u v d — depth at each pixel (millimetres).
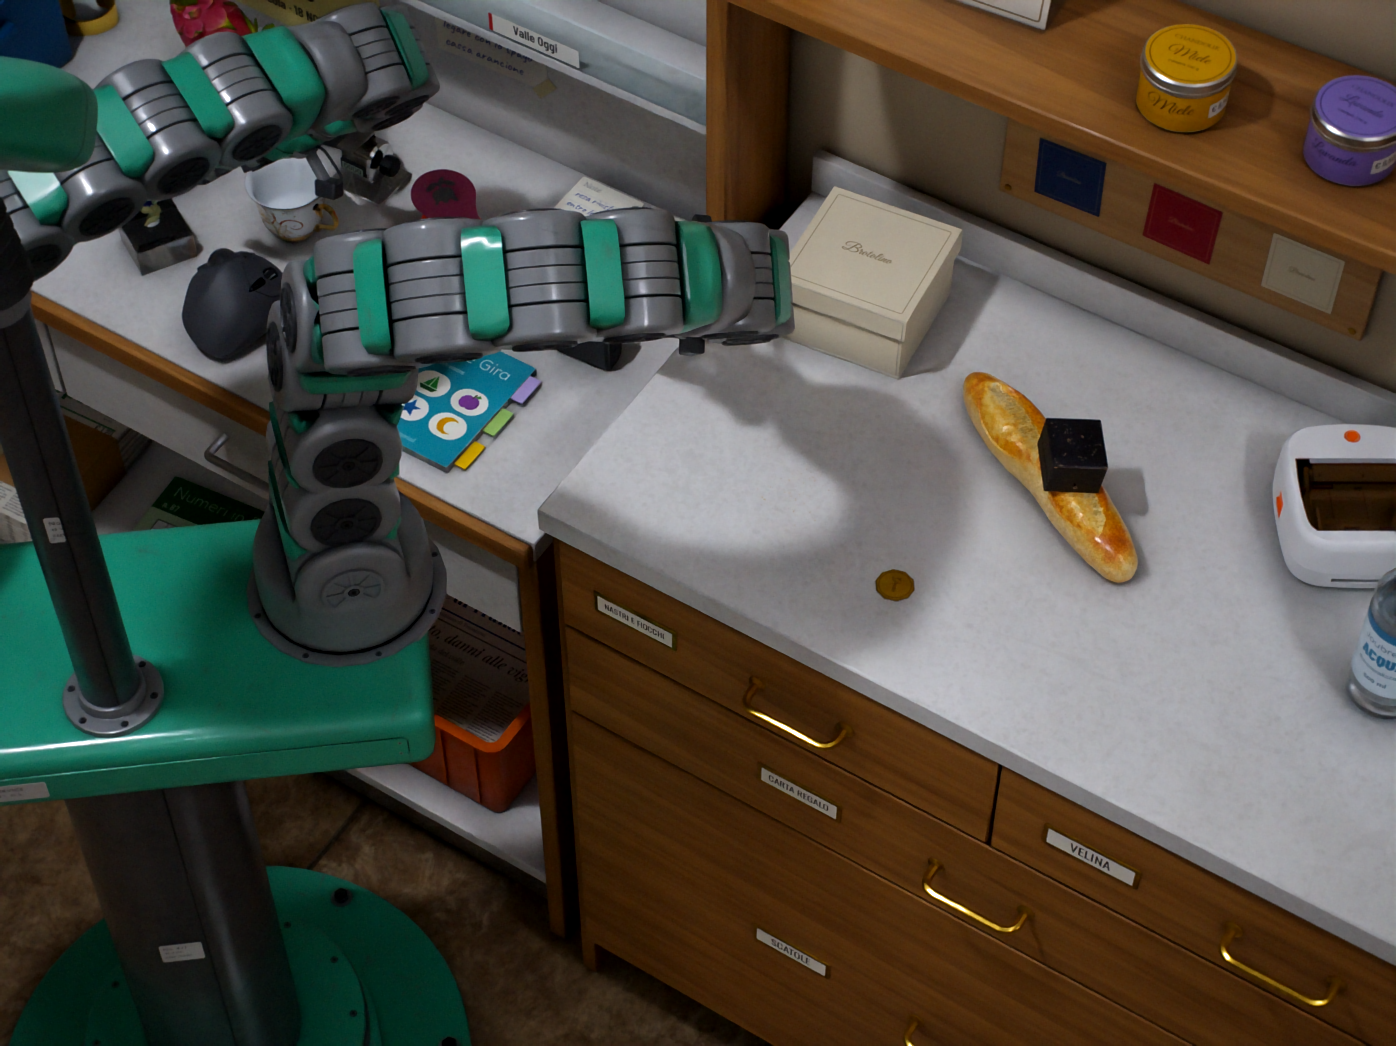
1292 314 2506
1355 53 2257
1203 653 2370
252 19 3080
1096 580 2422
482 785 3150
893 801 2483
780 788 2583
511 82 2889
